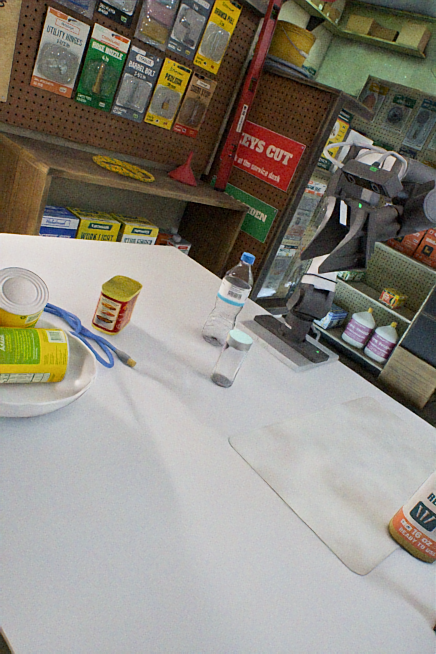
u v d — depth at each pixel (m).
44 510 0.510
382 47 5.279
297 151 2.000
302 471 0.739
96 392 0.722
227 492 0.639
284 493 0.677
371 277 3.659
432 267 3.149
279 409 0.883
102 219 1.760
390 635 0.536
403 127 3.415
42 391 0.662
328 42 5.647
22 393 0.643
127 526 0.532
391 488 0.789
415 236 3.195
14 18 1.404
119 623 0.436
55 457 0.580
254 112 2.125
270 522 0.620
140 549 0.512
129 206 2.104
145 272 1.242
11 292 0.637
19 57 1.470
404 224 0.808
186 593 0.487
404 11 5.094
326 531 0.641
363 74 5.444
